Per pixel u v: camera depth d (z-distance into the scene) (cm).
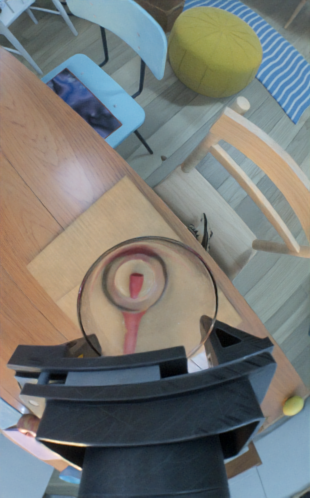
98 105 63.7
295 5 83.2
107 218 34.8
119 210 34.5
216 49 67.5
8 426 40.8
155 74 43.9
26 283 37.5
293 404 27.3
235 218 59.9
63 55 110.3
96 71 63.4
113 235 34.8
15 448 67.5
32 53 112.8
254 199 41.8
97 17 42.9
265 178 99.0
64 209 36.1
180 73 90.2
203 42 68.1
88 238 35.3
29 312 37.7
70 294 36.1
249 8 91.0
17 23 114.0
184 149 104.3
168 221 34.1
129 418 5.3
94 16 42.9
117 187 34.5
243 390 5.0
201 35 67.4
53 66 111.2
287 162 25.5
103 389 6.6
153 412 5.4
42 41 111.7
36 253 37.0
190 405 5.3
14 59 36.6
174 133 104.6
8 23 68.0
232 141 32.7
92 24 107.3
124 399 5.9
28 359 8.7
